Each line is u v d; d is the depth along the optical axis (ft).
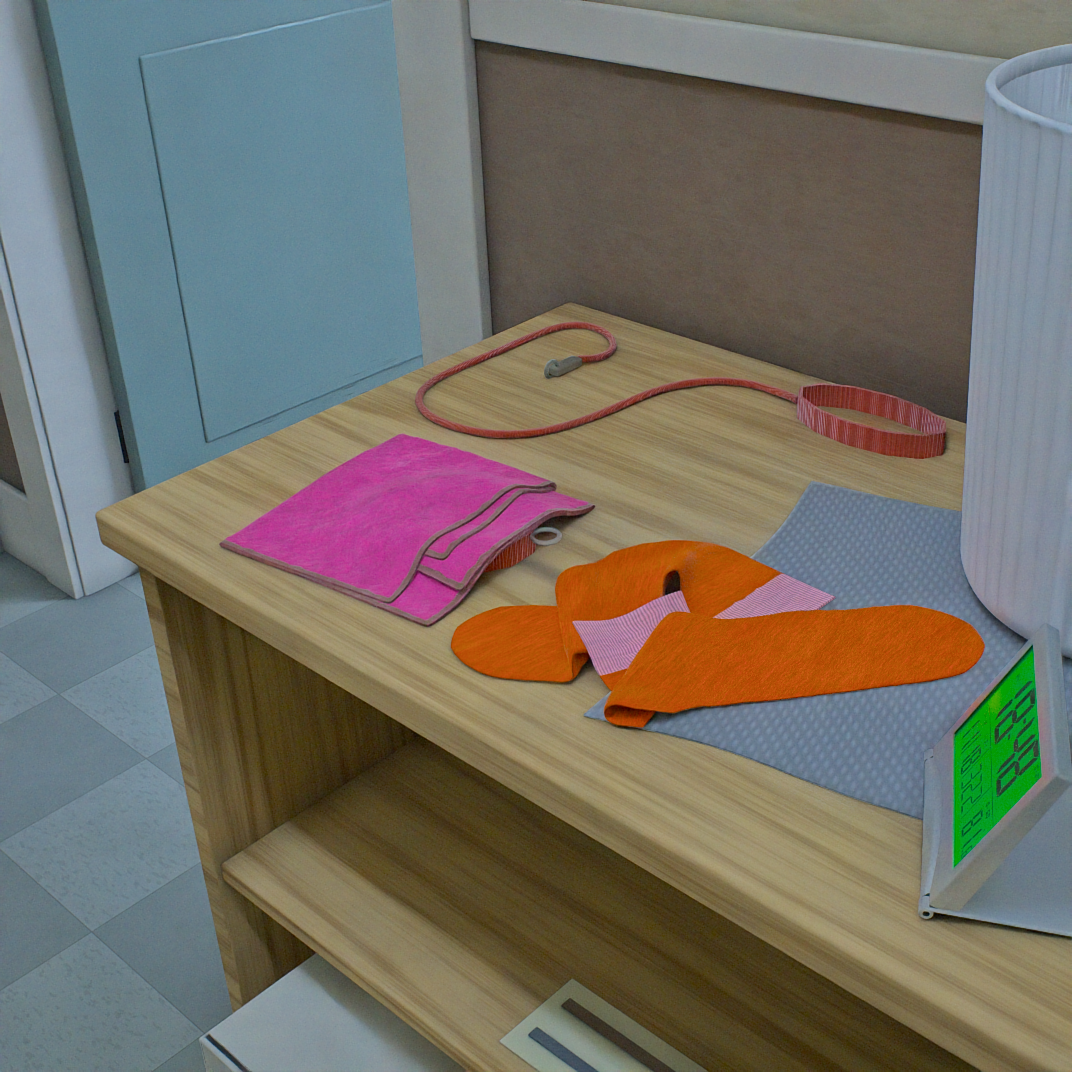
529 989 3.468
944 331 3.536
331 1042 3.771
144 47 6.902
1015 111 2.340
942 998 2.065
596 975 3.496
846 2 3.369
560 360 4.003
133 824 6.300
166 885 5.972
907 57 3.286
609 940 3.590
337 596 3.029
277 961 4.185
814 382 3.813
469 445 3.590
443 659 2.821
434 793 4.087
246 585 3.081
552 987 3.470
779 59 3.518
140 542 3.275
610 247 4.190
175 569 3.204
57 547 7.749
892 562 3.044
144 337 7.437
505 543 3.058
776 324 3.884
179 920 5.800
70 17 6.603
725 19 3.614
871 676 2.698
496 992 3.465
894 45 3.305
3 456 7.911
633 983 3.470
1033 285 2.411
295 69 7.509
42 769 6.647
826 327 3.775
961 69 3.208
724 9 3.605
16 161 6.795
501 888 3.758
